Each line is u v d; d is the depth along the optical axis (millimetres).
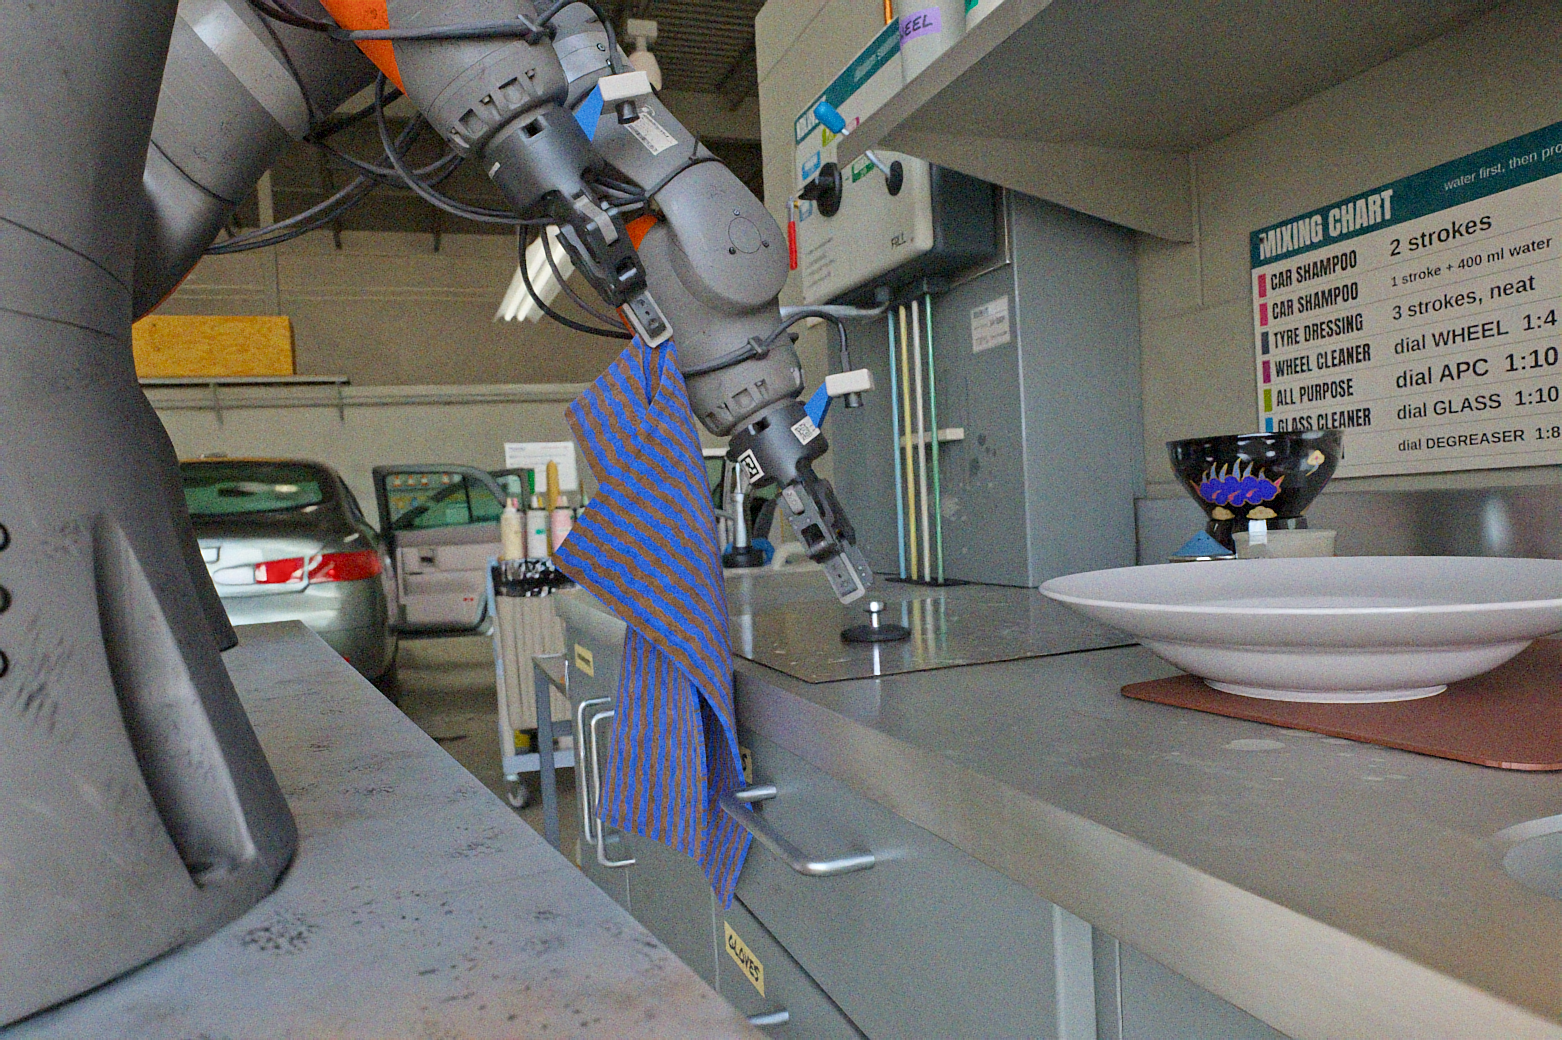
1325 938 273
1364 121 975
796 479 842
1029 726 521
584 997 213
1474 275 877
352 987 223
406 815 354
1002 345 1254
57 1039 207
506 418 11428
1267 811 366
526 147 705
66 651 243
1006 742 490
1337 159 1005
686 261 796
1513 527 845
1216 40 880
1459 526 888
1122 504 1274
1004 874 425
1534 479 848
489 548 6291
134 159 298
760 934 786
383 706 568
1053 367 1238
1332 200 1013
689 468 746
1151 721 515
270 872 285
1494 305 863
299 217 952
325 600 4300
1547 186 819
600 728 1392
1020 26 777
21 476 245
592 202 713
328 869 301
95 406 272
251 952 244
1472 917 270
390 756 445
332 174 14541
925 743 498
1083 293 1251
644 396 752
